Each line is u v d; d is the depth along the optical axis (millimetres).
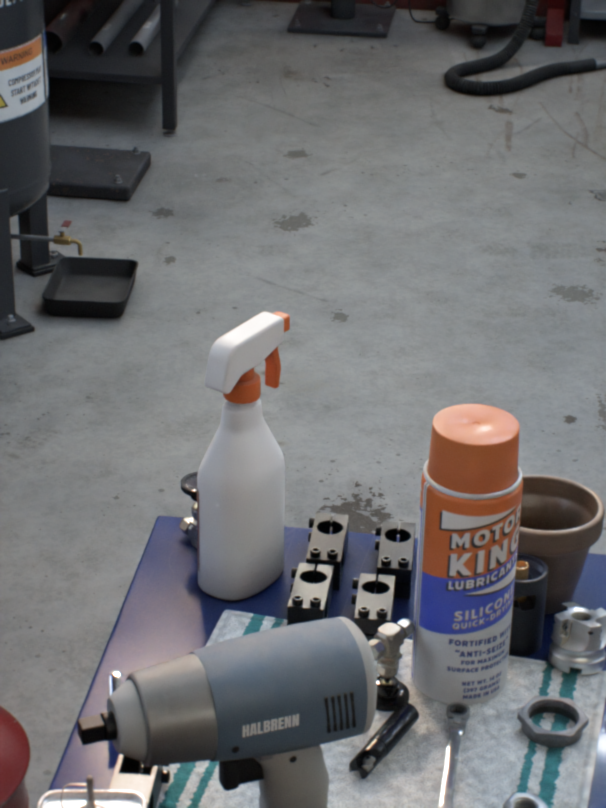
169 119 5611
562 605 1620
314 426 4010
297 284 4681
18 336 4375
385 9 6861
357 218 5085
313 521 1770
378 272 4759
